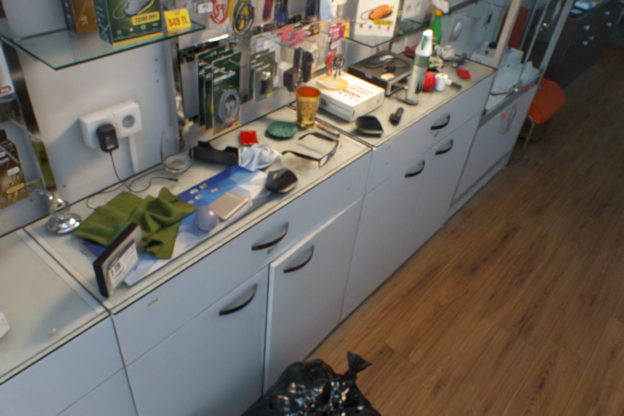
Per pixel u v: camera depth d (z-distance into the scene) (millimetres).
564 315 2504
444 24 2528
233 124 1601
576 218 3130
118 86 1328
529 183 3388
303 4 1733
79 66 1218
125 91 1351
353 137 1744
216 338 1489
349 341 2276
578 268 2778
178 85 1442
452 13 2539
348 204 1758
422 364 2214
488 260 2767
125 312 1114
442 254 2774
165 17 1167
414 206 2332
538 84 3088
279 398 1634
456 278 2640
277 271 1542
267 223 1399
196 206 1372
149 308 1173
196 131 1629
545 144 3816
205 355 1486
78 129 1297
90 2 1108
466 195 3049
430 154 2160
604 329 2455
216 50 1474
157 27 1136
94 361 1118
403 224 2334
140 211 1278
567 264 2796
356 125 1764
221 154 1518
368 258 2184
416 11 2284
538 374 2224
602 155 3759
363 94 1845
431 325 2386
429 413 2037
